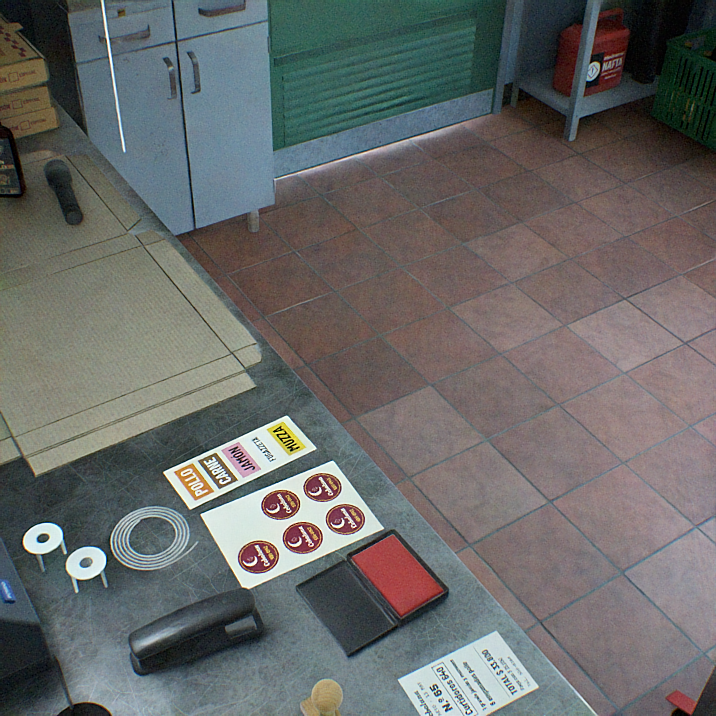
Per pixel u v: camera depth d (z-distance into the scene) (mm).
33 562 1157
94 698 1027
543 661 1074
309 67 3330
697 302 3053
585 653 2103
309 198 3458
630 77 3991
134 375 1405
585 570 2269
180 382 1396
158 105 2753
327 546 1185
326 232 3297
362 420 2625
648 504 2425
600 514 2397
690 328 2955
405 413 2649
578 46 3692
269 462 1285
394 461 2518
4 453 1284
